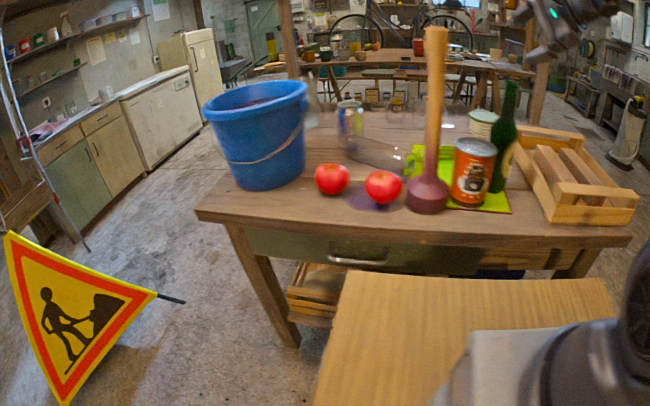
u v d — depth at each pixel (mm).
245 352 990
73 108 1669
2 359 598
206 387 846
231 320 1120
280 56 2096
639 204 1369
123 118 1949
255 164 535
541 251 486
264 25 5009
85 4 1533
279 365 944
